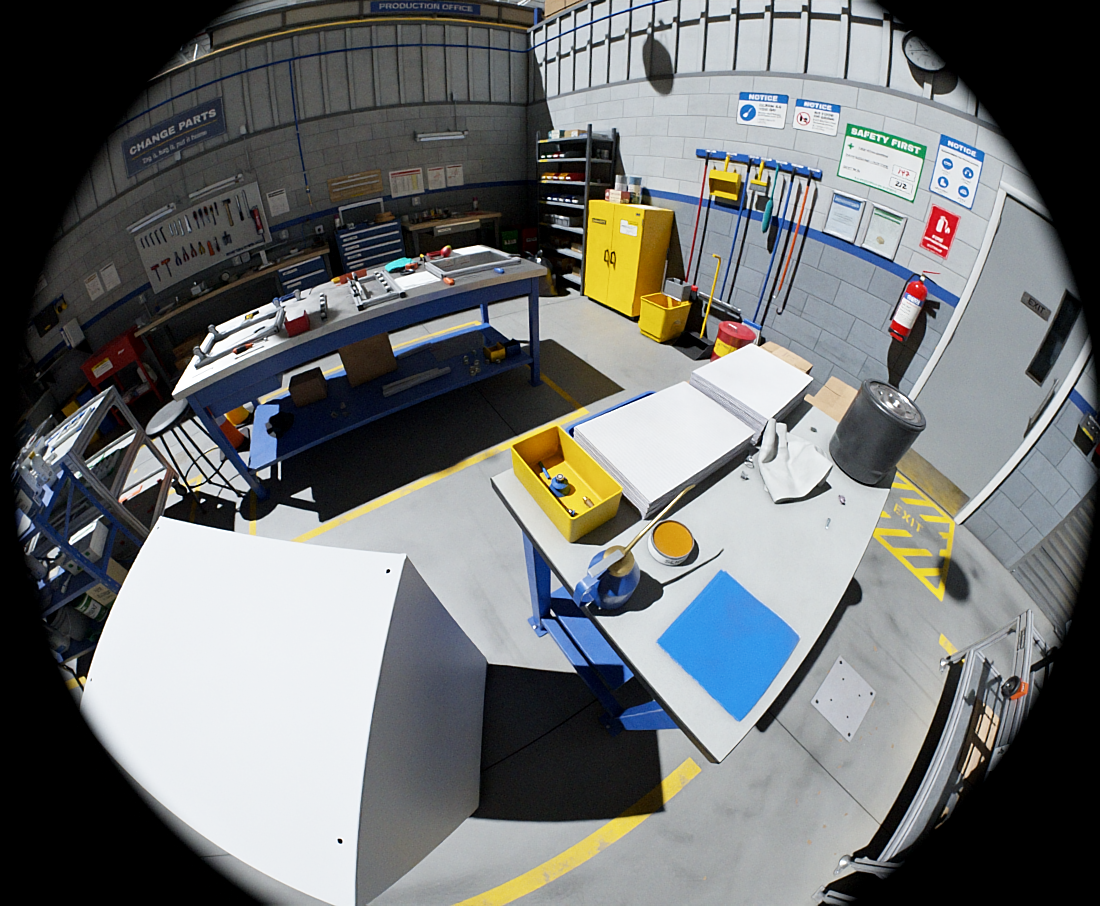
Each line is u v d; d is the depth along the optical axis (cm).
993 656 73.6
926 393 148.3
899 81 69.0
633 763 85.0
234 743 23.5
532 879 54.7
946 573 119.1
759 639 40.1
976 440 122.3
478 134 336.1
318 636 37.7
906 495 164.6
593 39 212.2
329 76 196.9
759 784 72.9
